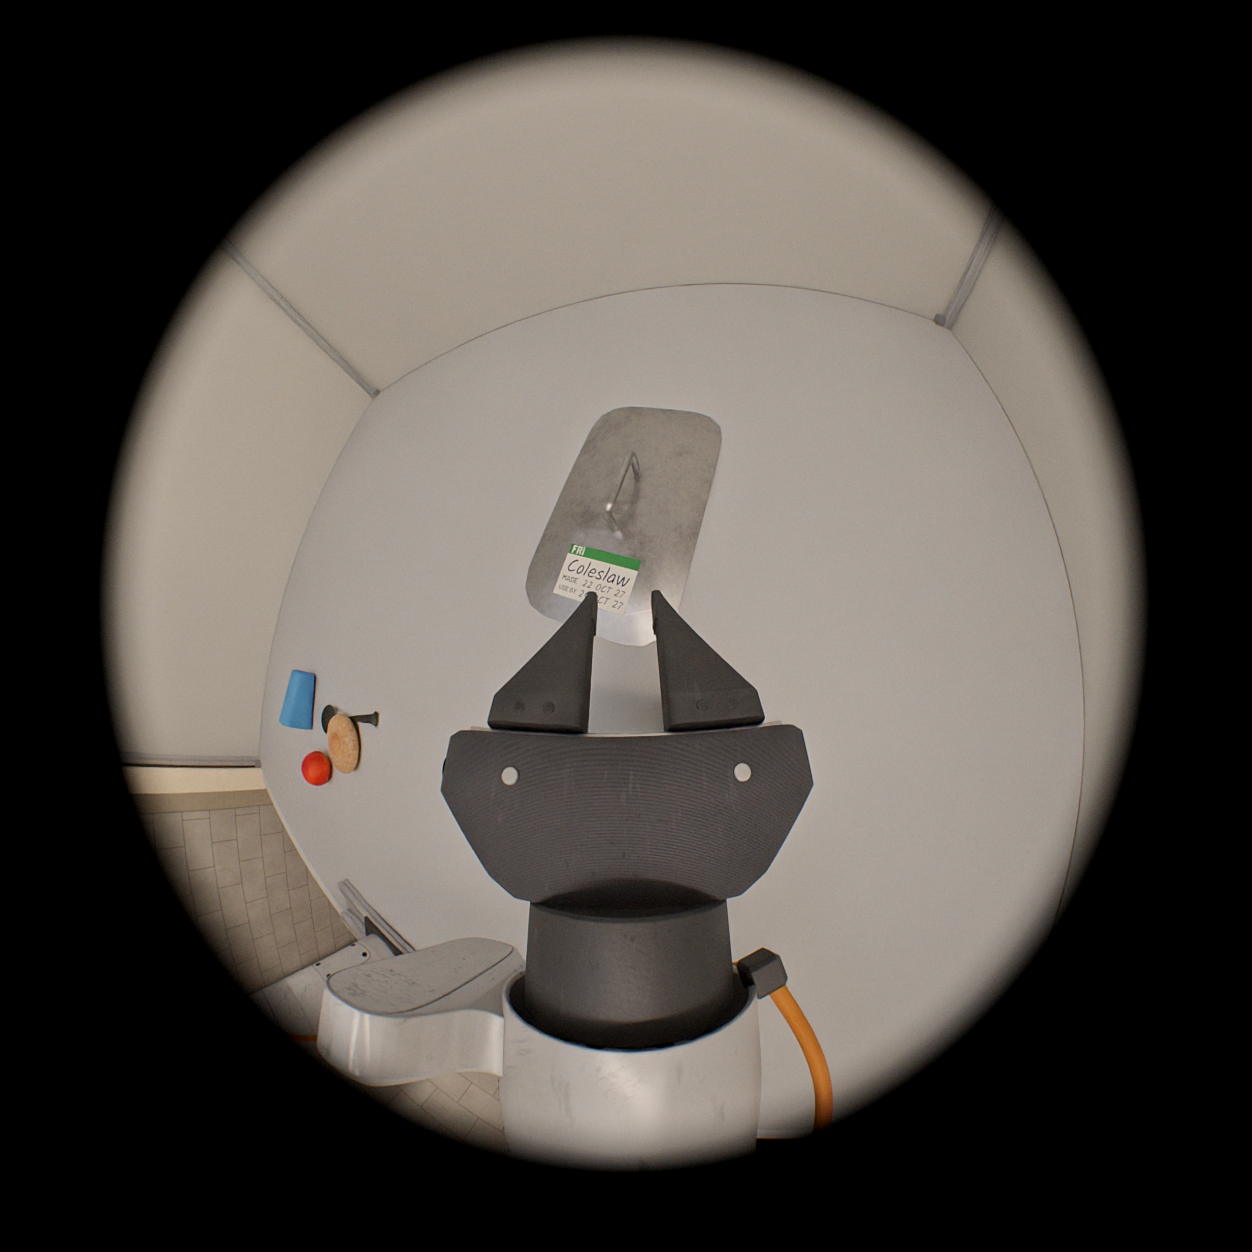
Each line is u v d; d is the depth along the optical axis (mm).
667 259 364
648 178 225
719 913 52
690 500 261
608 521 252
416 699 292
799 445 259
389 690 308
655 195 252
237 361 241
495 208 267
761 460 265
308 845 288
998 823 105
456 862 228
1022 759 112
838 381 269
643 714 230
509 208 271
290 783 339
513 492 334
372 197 172
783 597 227
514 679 113
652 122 137
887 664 188
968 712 150
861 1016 86
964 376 220
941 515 199
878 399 249
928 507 205
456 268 373
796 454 257
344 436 644
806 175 157
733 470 269
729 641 229
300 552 551
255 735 417
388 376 643
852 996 100
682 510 259
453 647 296
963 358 226
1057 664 112
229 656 364
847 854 155
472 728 103
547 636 270
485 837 67
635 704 234
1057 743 93
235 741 352
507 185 229
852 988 104
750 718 100
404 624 328
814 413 265
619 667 246
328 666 366
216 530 312
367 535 421
